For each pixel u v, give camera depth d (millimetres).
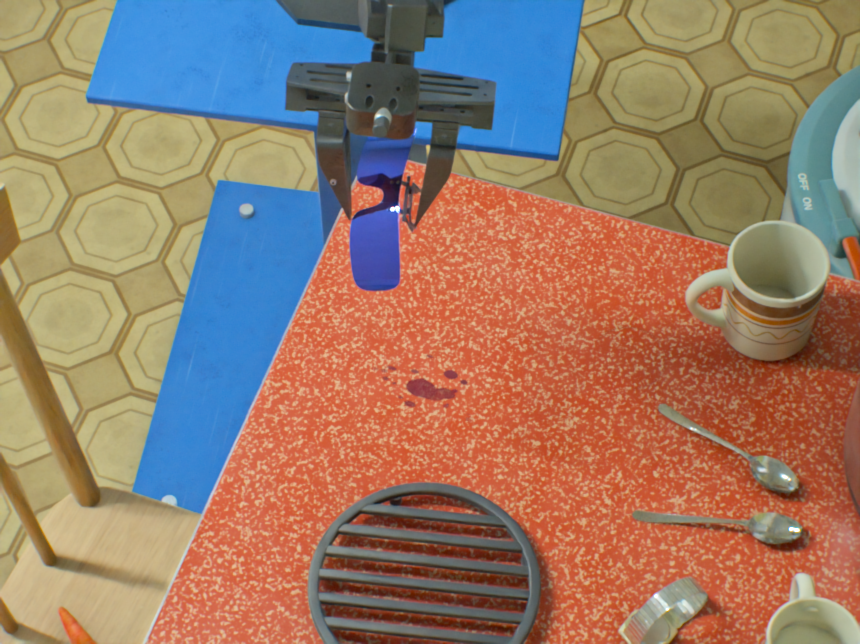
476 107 1514
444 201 1860
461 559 1646
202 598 1649
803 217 2046
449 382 1756
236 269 2724
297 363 1768
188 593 1652
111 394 2638
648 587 1651
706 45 2944
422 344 1777
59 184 2820
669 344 1775
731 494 1695
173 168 2833
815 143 2089
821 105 2118
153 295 2720
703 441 1723
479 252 1829
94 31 2968
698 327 1784
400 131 1430
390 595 1649
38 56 2944
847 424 1691
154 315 2703
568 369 1762
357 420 1737
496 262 1823
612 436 1726
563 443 1723
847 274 2008
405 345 1777
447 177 1537
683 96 2894
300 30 1951
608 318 1790
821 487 1698
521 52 1934
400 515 1669
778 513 1686
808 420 1733
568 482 1703
